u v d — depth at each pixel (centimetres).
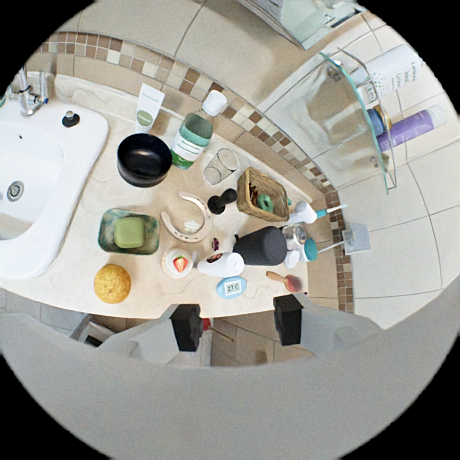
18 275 13.0
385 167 31.6
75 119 23.1
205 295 35.7
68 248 21.5
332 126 33.8
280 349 64.4
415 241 31.5
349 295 47.8
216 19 14.6
